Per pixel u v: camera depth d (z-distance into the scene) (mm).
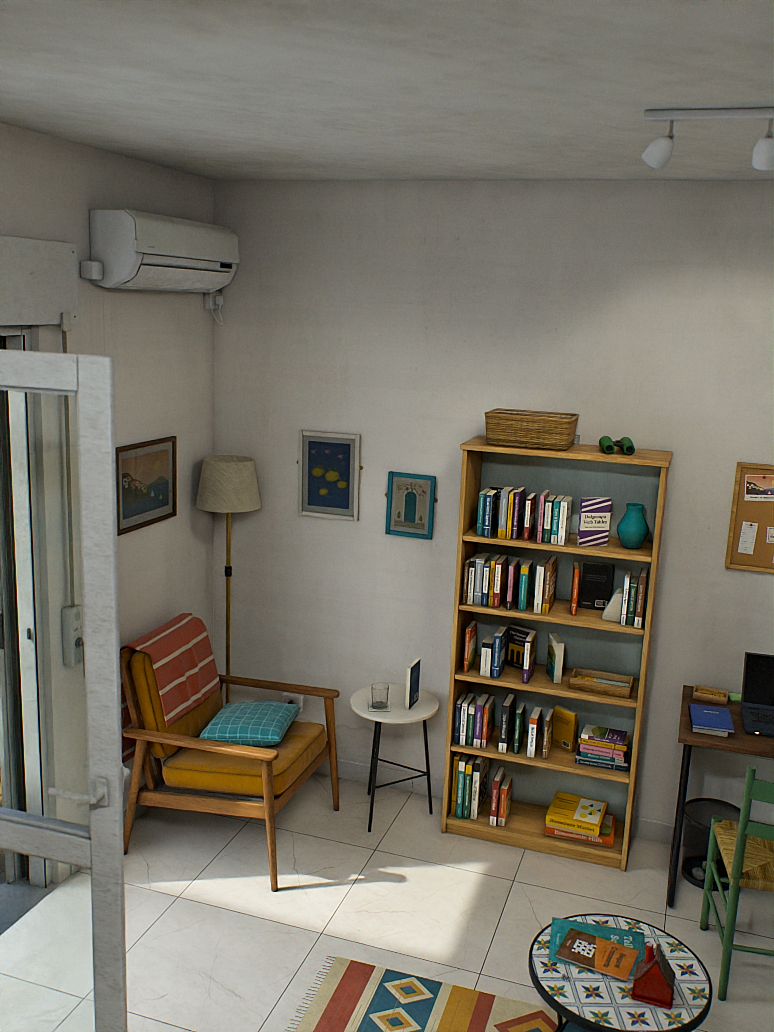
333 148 3319
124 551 3988
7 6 1803
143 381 3990
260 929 3572
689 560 4010
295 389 4429
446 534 4329
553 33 1835
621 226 3847
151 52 2103
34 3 1778
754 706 3837
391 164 3643
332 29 1869
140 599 4143
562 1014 2636
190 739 3816
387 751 4633
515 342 4068
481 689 4395
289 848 4108
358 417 4357
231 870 3933
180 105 2676
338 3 1704
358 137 3077
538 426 3814
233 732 4009
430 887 3872
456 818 4268
